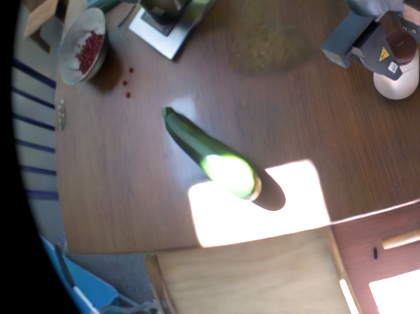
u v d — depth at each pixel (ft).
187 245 1.338
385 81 1.489
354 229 2.350
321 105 1.603
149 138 1.479
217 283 2.092
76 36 1.487
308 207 1.458
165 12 1.529
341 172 1.517
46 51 3.922
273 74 1.633
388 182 1.518
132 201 1.364
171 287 2.017
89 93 1.510
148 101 1.537
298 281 2.172
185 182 1.434
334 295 2.161
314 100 1.608
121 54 1.604
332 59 1.117
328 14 1.748
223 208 1.418
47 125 1.805
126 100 1.525
